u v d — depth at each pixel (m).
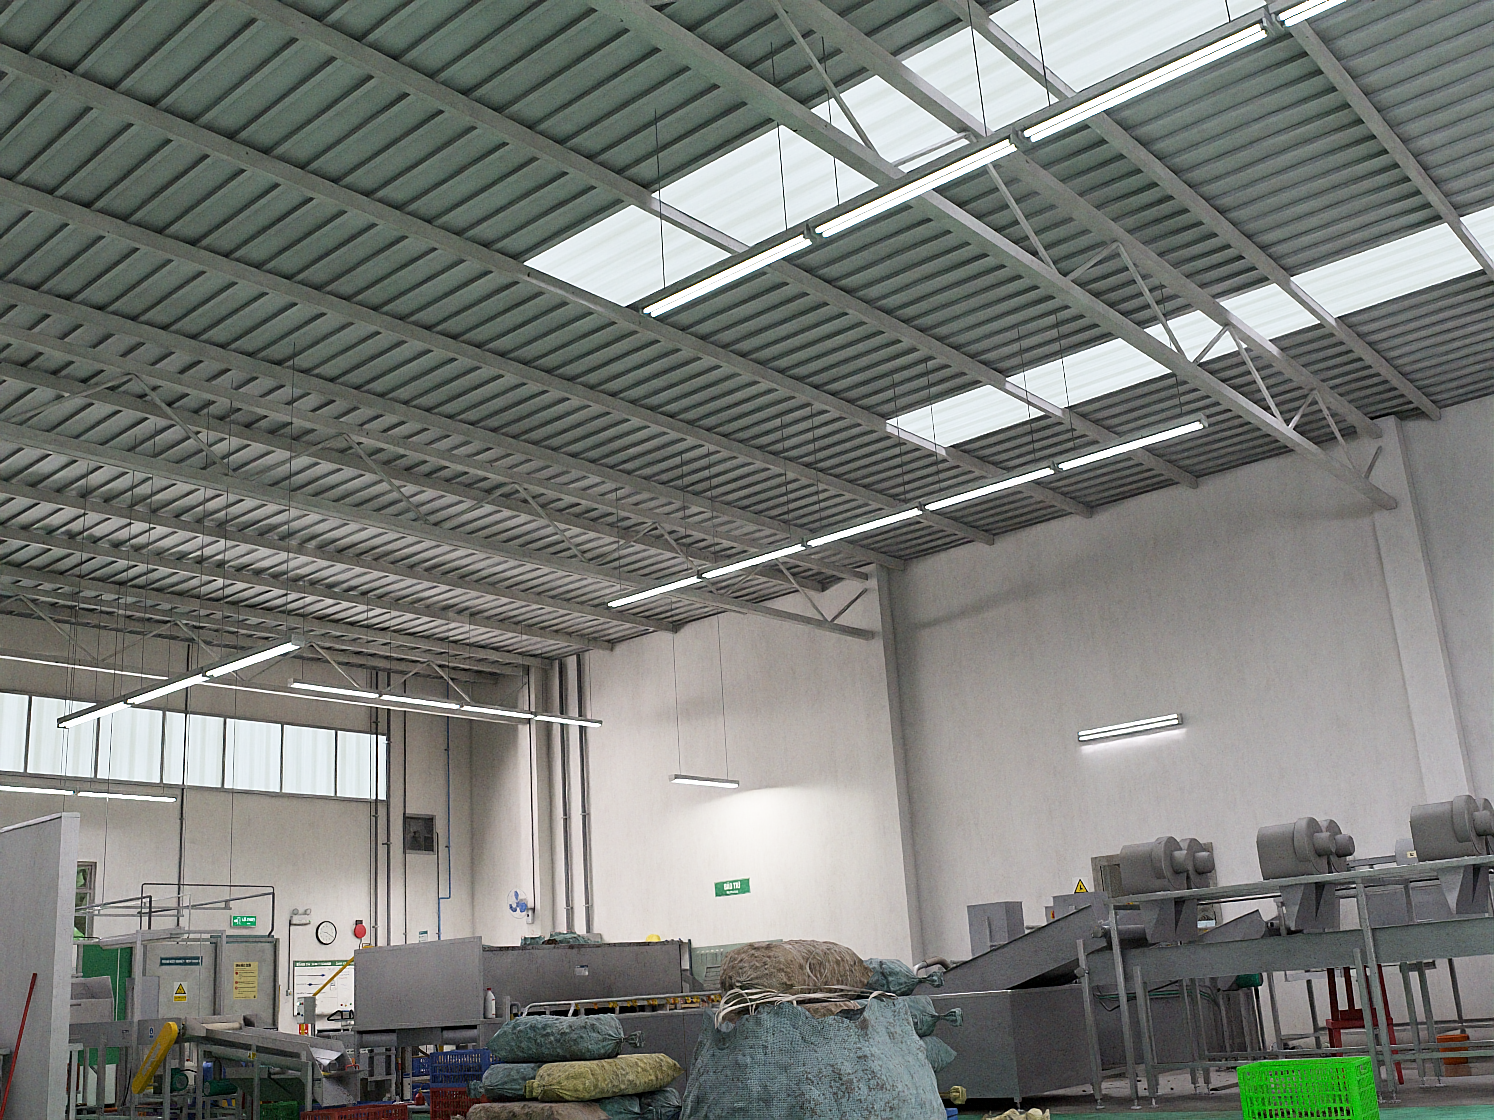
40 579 16.435
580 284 10.733
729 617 20.069
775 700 19.277
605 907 20.618
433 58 8.160
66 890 8.737
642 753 20.683
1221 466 15.691
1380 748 14.176
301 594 17.603
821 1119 1.894
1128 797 15.811
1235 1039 12.316
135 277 10.280
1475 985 13.005
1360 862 12.221
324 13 7.717
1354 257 11.084
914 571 18.196
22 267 9.954
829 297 11.010
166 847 18.886
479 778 22.892
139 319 10.818
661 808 20.258
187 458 13.568
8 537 14.952
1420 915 11.432
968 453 14.836
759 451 14.306
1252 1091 7.446
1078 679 16.460
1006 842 16.681
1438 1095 8.757
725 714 19.802
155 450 13.366
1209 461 15.524
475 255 10.080
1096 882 15.859
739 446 14.076
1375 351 13.010
